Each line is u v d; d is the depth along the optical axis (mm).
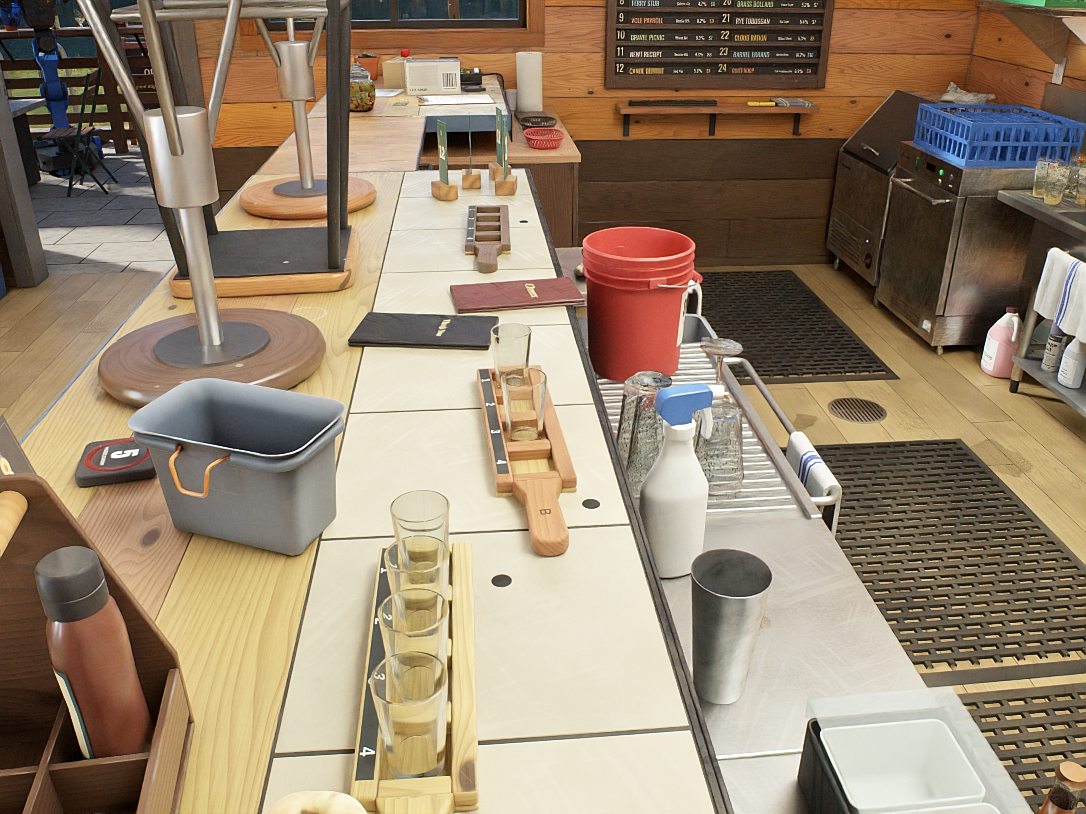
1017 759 2026
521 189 2430
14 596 667
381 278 1781
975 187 3714
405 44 4503
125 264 5200
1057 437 3400
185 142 1227
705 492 1273
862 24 4670
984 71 4679
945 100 4461
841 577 1317
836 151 4958
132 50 8172
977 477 3120
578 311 4544
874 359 4014
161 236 5702
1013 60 4419
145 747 688
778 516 1473
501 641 858
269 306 1644
